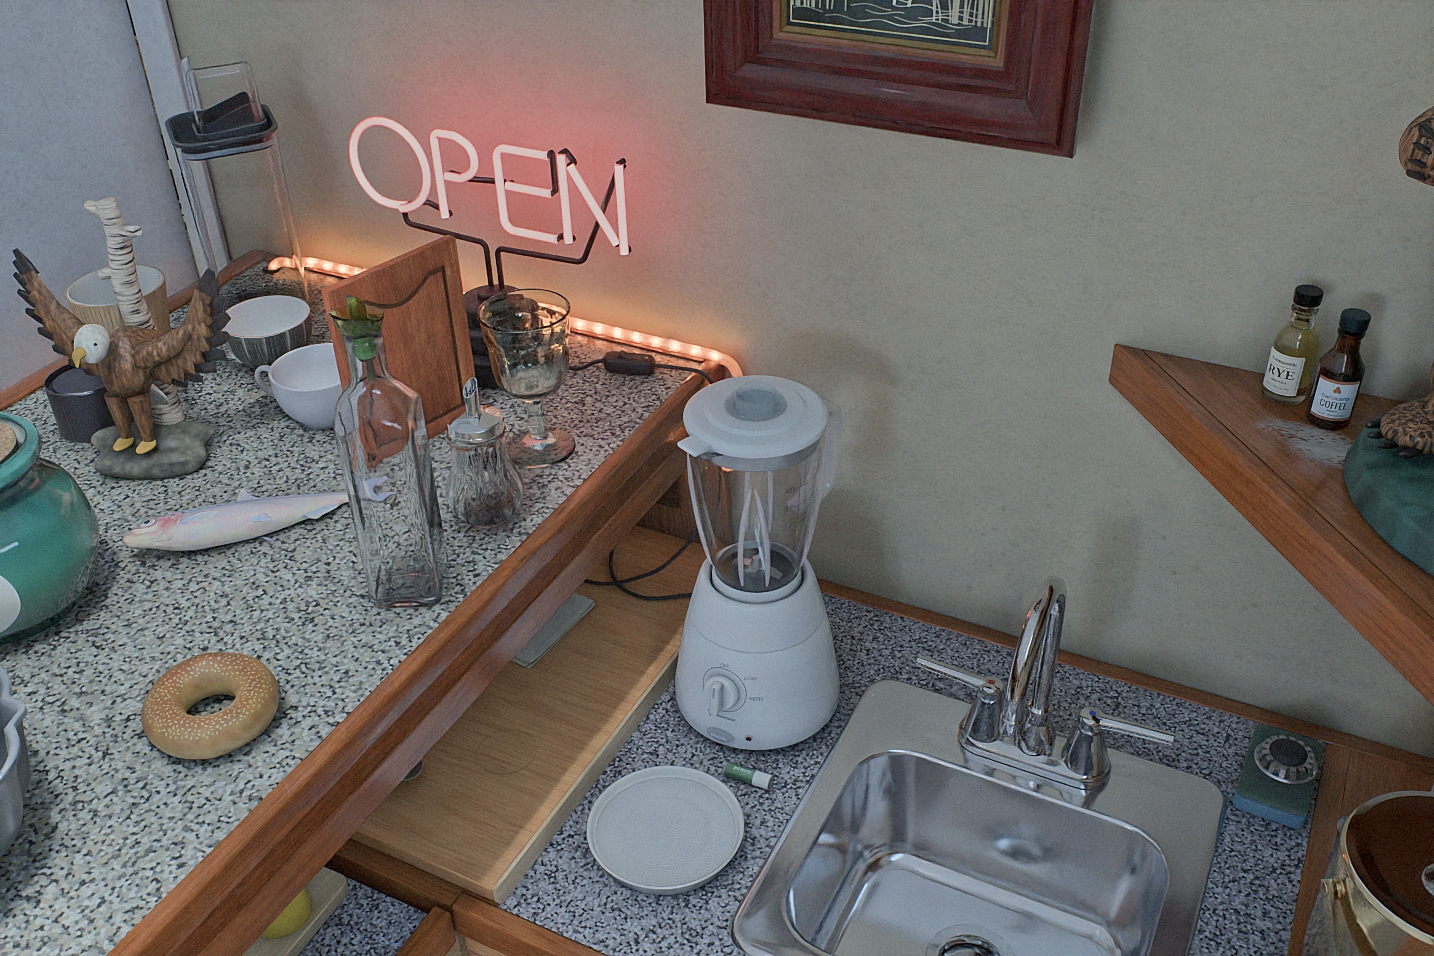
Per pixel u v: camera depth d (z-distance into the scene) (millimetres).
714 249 1453
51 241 1741
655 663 1488
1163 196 1199
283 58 1597
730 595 1336
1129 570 1421
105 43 1671
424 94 1527
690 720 1411
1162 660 1462
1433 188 1094
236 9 1591
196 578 1220
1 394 1493
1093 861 1344
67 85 1668
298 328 1499
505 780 1352
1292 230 1163
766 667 1340
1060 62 1113
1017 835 1375
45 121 1672
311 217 1715
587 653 1504
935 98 1182
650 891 1248
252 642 1146
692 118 1381
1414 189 1101
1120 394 1320
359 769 1075
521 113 1478
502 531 1266
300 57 1584
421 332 1339
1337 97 1092
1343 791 1336
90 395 1387
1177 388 1220
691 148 1400
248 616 1174
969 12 1144
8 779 913
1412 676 960
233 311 1538
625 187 1465
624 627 1539
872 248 1363
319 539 1263
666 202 1450
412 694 1112
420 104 1537
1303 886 1243
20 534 1096
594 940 1216
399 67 1523
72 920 915
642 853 1281
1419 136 914
